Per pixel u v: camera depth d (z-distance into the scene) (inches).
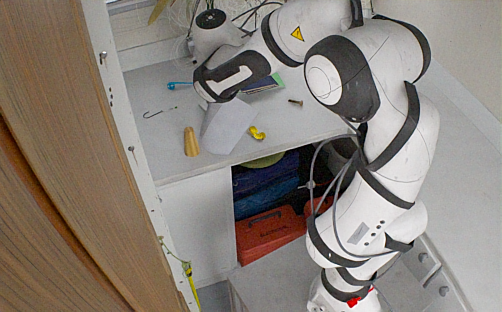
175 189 46.62
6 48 5.27
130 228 17.59
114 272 10.21
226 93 29.48
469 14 44.25
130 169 26.99
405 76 18.16
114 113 24.66
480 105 48.00
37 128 6.53
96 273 9.14
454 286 34.77
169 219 50.81
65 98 9.96
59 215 7.49
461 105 52.26
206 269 65.96
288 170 71.20
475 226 38.34
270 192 71.59
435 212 40.11
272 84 53.97
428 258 38.71
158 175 44.82
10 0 5.64
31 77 6.70
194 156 46.68
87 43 17.34
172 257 41.41
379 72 16.95
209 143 45.92
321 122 50.63
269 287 36.94
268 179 70.79
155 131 50.03
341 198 24.49
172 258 41.58
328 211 25.11
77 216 8.04
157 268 25.38
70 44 12.61
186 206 50.00
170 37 59.42
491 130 47.04
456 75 51.90
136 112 52.87
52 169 6.99
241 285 37.17
